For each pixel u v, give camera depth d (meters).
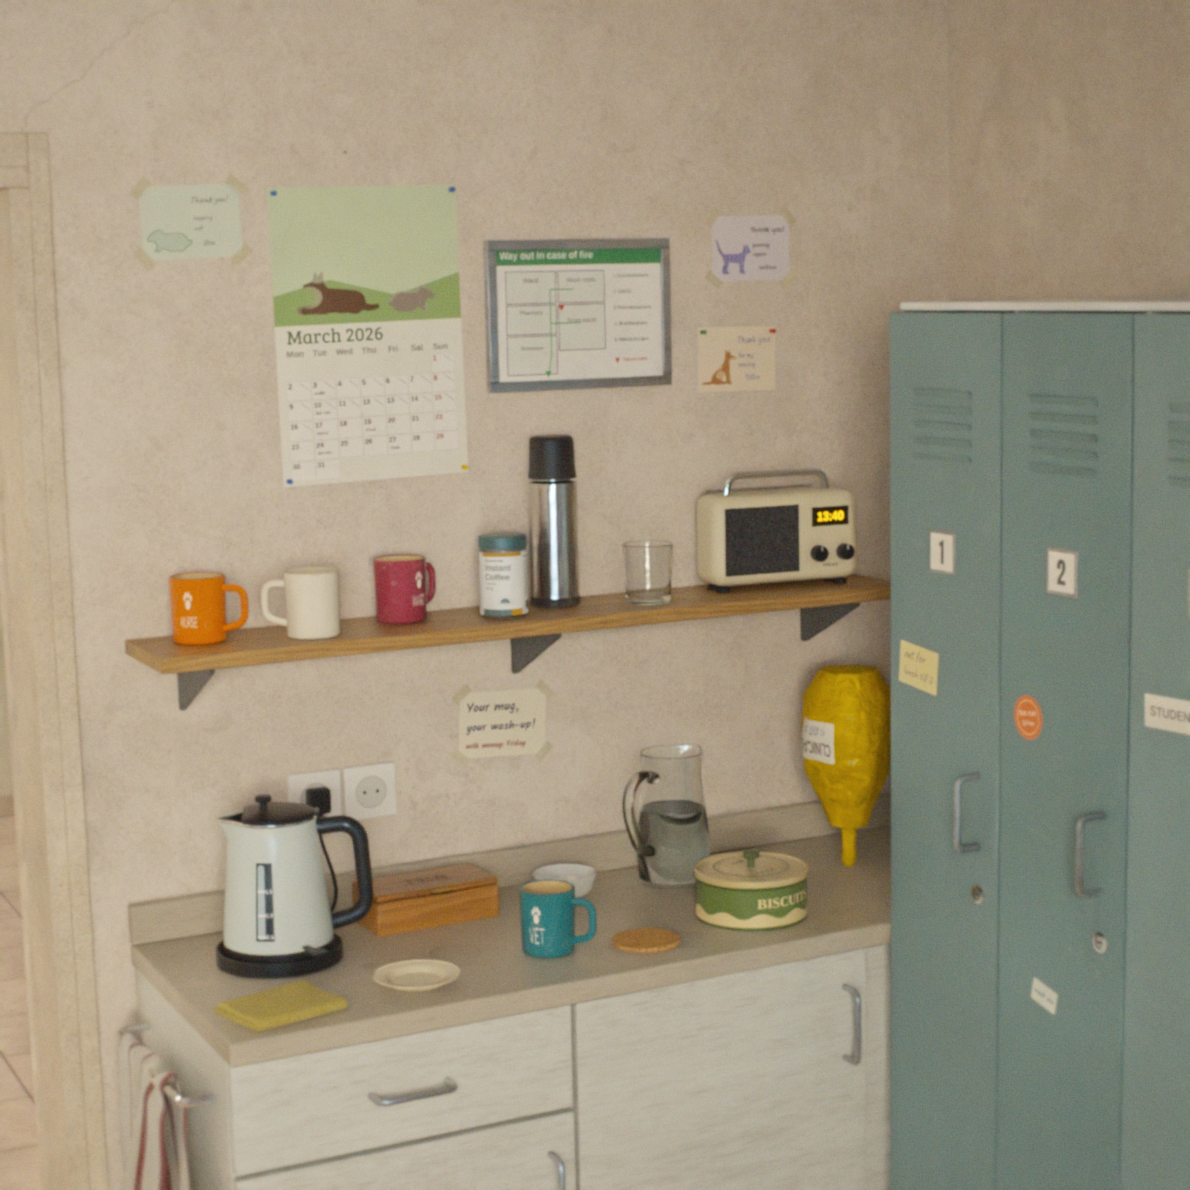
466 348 3.277
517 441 3.335
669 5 3.367
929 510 2.951
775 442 3.550
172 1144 2.927
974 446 2.848
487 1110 2.904
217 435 3.114
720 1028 3.059
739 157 3.456
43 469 3.000
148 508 3.079
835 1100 3.168
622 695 3.473
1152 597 2.558
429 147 3.211
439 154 3.220
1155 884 2.595
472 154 3.244
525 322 3.305
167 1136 2.936
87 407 3.022
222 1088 2.762
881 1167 3.248
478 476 3.311
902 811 3.071
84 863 3.084
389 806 3.295
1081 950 2.733
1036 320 2.709
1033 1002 2.832
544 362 3.328
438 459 3.276
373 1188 2.836
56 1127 3.188
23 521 3.019
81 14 2.953
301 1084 2.773
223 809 3.184
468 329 3.275
